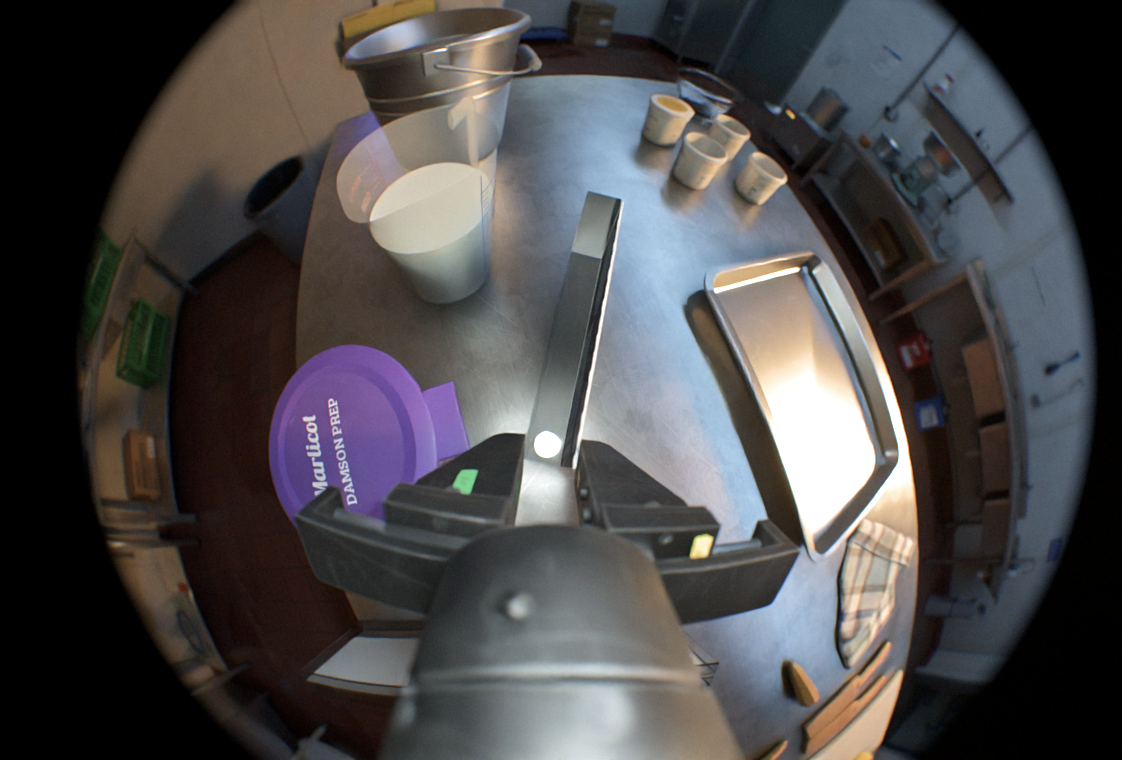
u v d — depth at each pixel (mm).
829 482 310
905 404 1530
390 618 202
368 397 154
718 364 326
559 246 335
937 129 750
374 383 159
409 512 71
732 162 451
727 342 332
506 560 51
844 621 250
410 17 520
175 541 395
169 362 635
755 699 215
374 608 201
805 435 321
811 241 429
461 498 81
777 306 365
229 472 785
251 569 682
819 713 195
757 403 309
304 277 276
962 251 1024
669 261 353
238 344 949
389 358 163
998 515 605
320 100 672
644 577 55
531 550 54
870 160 1197
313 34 355
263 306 1028
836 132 1666
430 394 163
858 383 361
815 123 1576
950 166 700
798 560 278
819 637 249
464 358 285
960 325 1212
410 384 161
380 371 159
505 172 357
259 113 497
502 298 307
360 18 411
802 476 306
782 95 1941
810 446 318
